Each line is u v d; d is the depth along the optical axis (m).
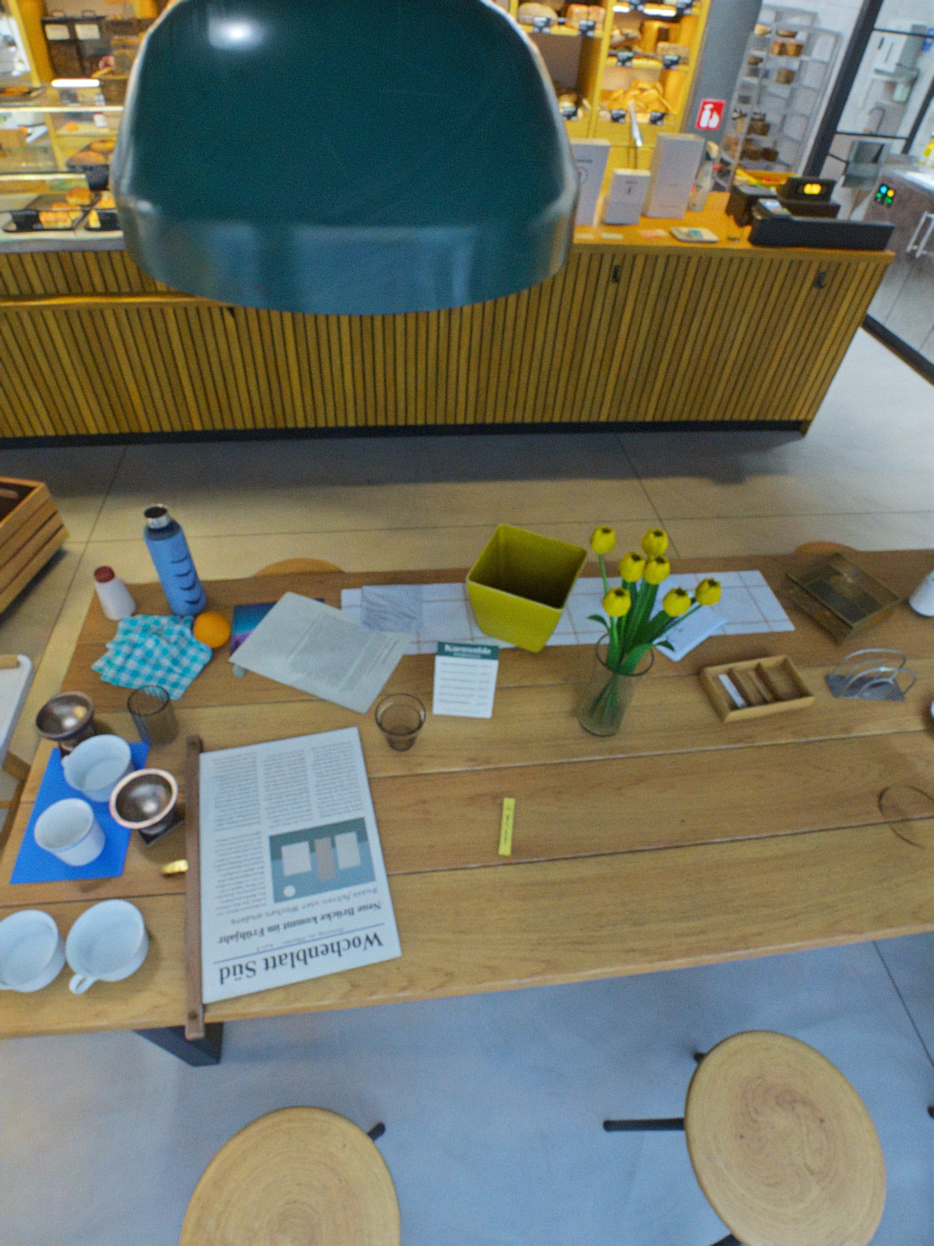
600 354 2.907
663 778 1.118
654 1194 1.293
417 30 0.376
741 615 1.395
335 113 0.371
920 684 1.286
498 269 0.444
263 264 0.408
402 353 2.802
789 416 3.275
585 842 1.033
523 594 1.380
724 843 1.041
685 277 2.690
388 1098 1.390
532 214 0.437
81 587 2.391
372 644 1.291
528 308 2.719
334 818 1.032
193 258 0.421
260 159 0.381
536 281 0.479
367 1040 1.464
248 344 2.693
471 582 1.186
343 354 2.774
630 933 0.940
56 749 1.095
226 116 0.377
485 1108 1.386
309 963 0.884
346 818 1.033
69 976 0.864
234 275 0.418
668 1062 1.458
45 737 1.024
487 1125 1.365
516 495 2.896
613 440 3.249
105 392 2.773
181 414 2.889
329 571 1.848
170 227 0.414
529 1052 1.462
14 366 2.635
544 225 0.452
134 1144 1.308
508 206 0.423
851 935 0.948
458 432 3.193
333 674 1.237
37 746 1.933
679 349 2.930
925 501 3.033
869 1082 1.440
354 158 0.380
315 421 3.013
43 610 2.305
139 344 2.637
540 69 0.442
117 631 1.284
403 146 0.383
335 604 1.362
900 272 4.021
